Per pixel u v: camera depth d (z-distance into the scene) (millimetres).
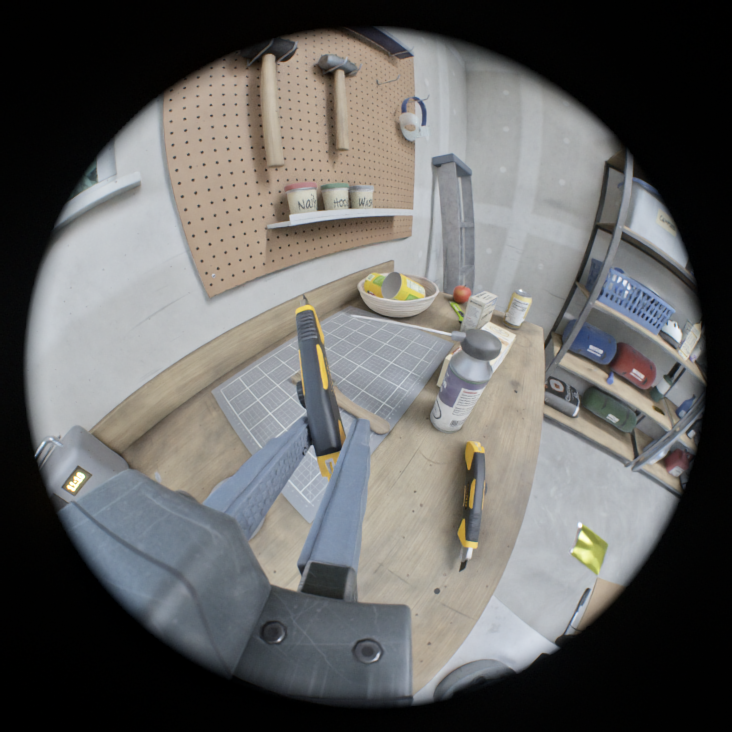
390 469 268
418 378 395
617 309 605
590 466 880
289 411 344
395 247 792
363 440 102
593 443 996
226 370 425
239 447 292
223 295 370
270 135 214
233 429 317
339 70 180
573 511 713
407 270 958
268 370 426
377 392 372
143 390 273
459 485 242
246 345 445
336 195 371
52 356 104
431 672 66
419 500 233
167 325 296
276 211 352
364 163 442
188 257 278
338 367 426
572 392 1138
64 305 110
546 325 1234
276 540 194
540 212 853
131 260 194
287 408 349
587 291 778
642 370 636
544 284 1099
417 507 226
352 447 93
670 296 396
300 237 431
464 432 304
